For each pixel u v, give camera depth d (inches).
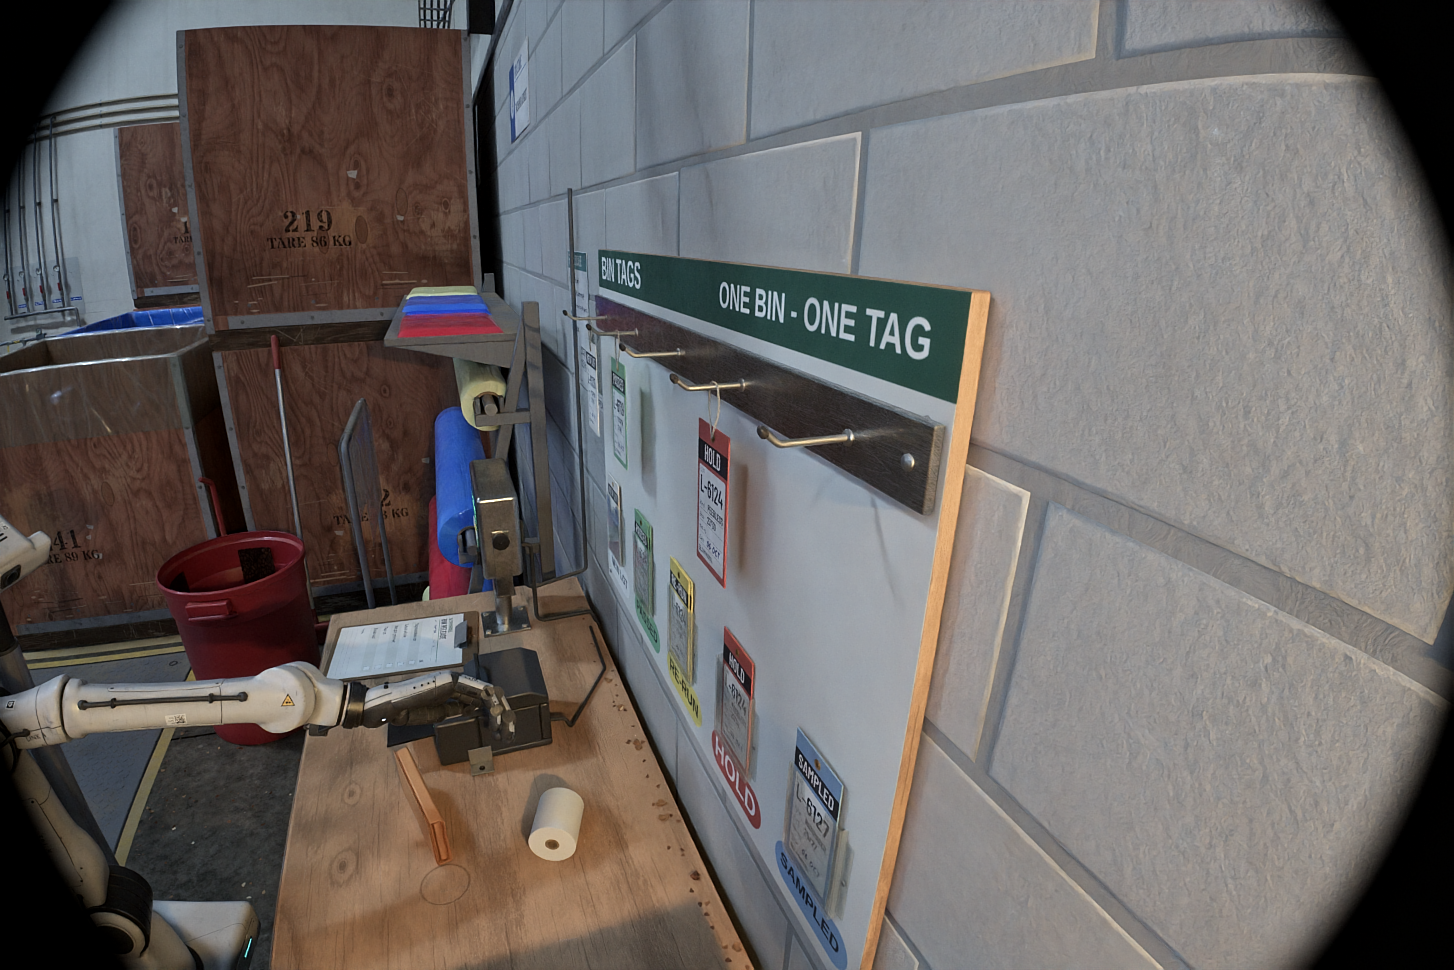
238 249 104.24
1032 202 13.68
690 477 33.99
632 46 37.58
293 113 100.94
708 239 30.11
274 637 90.69
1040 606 14.75
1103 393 12.69
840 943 23.81
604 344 48.68
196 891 68.57
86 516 105.63
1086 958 13.90
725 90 26.81
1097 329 12.64
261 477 116.86
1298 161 8.75
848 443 19.22
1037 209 13.59
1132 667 12.61
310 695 33.25
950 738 18.07
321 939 32.20
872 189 18.75
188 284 182.71
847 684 21.65
